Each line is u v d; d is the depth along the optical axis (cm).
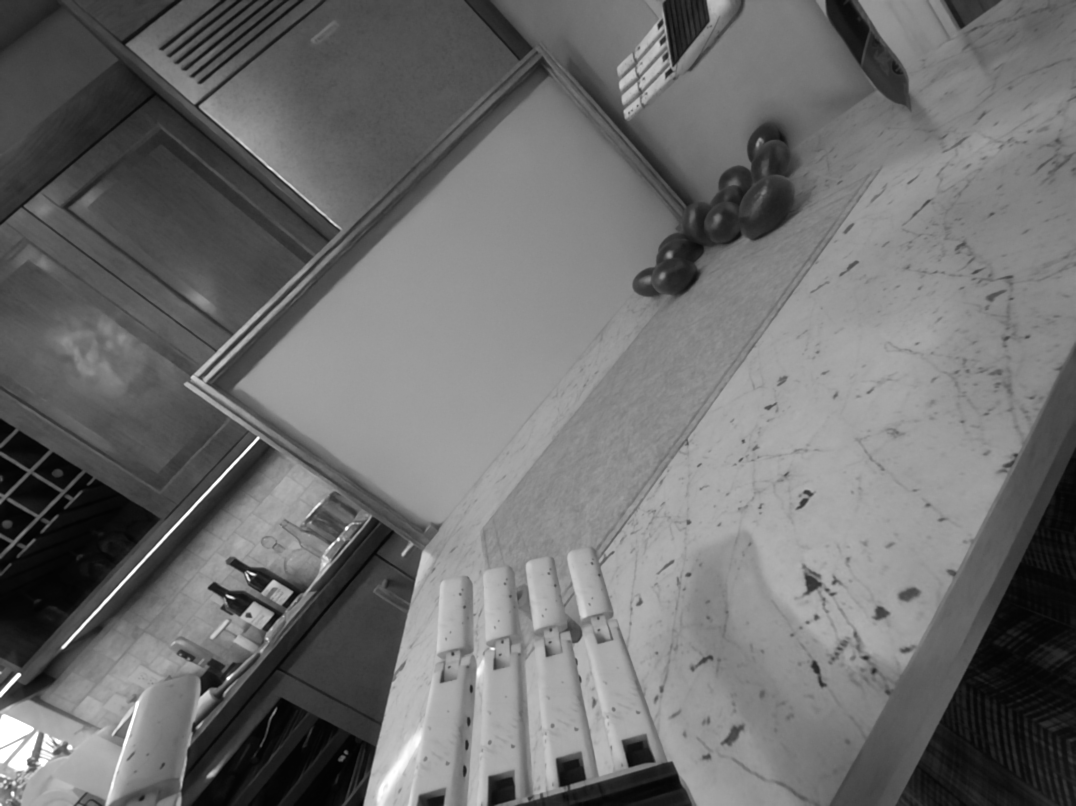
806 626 16.1
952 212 26.3
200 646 130.6
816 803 12.2
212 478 110.5
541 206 95.2
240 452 112.3
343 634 94.4
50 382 99.7
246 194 110.6
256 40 86.2
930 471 16.4
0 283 96.3
